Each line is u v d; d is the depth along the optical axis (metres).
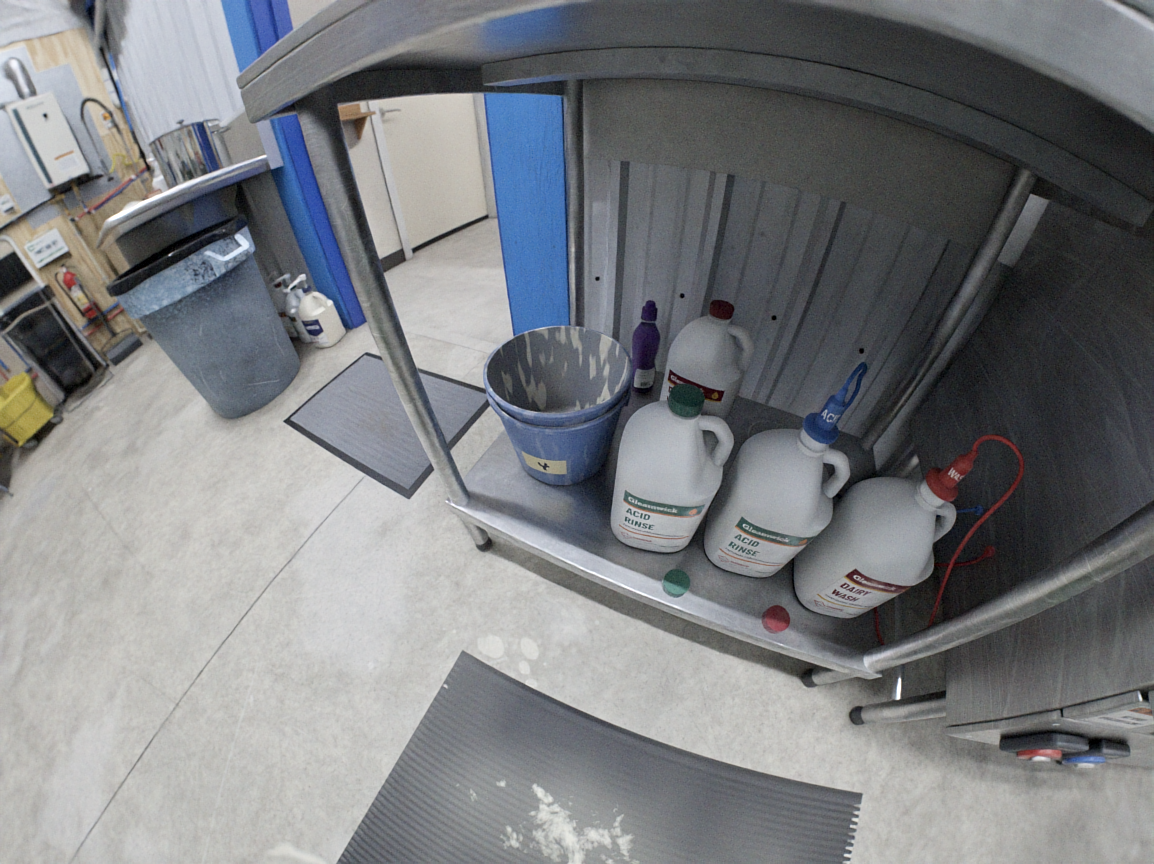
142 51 0.748
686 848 0.399
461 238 2.505
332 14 0.114
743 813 0.431
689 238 0.723
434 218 2.385
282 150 0.946
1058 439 0.263
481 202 2.753
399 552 0.820
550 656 0.664
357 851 0.370
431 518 0.889
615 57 0.282
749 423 0.803
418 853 0.385
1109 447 0.184
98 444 1.082
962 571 0.385
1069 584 0.161
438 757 0.514
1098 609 0.153
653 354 0.792
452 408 1.168
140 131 1.247
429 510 0.905
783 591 0.532
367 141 1.583
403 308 1.710
